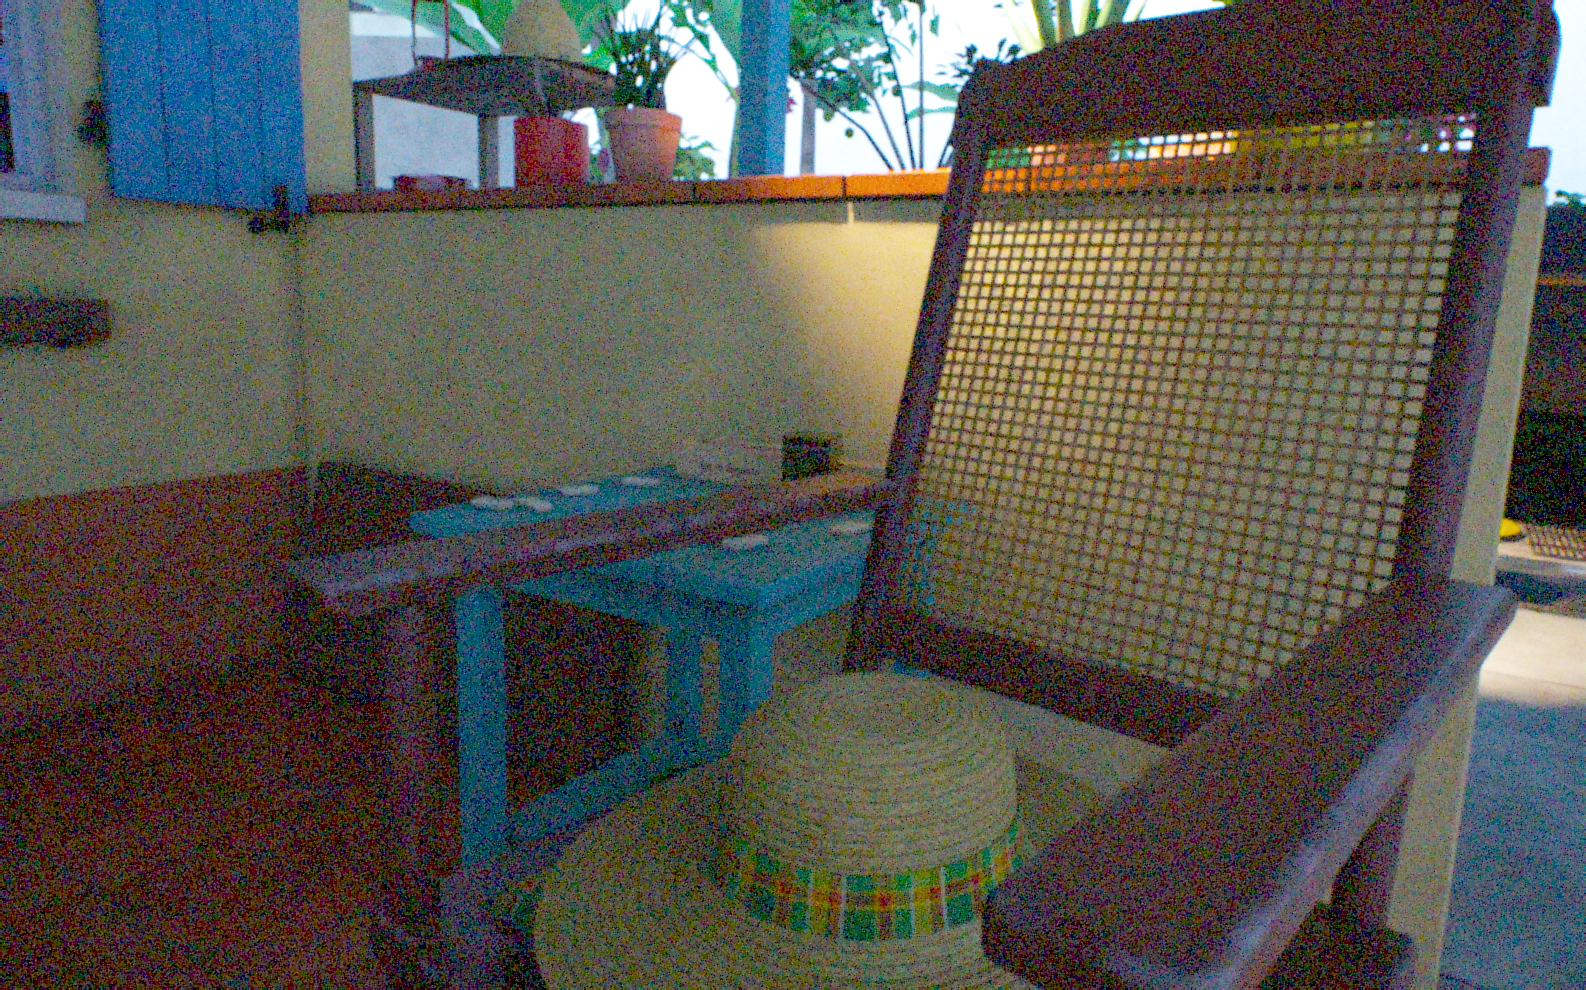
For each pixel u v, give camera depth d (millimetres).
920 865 545
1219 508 1234
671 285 1643
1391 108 768
